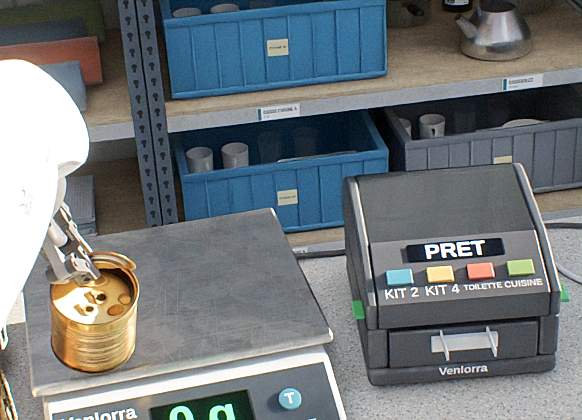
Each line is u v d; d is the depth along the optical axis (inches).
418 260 49.00
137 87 108.42
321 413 45.95
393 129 122.90
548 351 49.48
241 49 110.54
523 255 49.07
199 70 111.14
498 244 49.36
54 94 30.06
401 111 134.45
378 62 113.44
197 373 46.83
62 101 30.40
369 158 117.76
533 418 48.04
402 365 49.37
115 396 45.93
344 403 49.53
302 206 119.36
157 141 111.34
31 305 50.26
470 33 115.97
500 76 114.21
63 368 46.30
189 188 116.29
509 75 114.32
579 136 122.36
